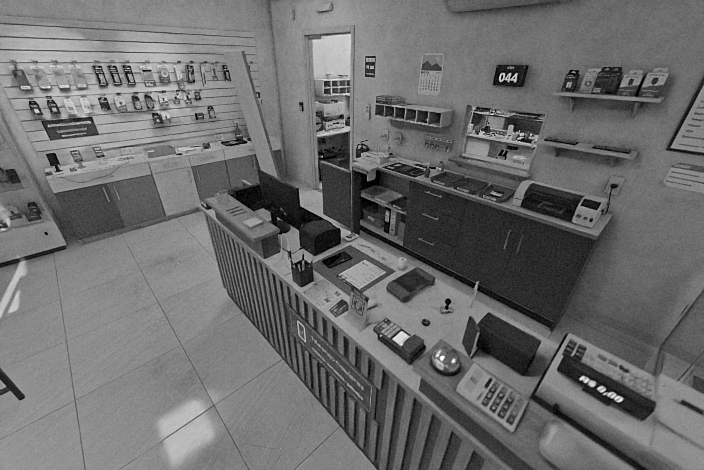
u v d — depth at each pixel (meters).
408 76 2.932
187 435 1.662
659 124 1.820
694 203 1.823
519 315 2.472
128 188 3.401
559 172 2.280
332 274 1.496
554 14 2.001
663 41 1.702
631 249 2.119
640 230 2.049
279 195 1.761
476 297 2.655
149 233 3.566
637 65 1.805
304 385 1.924
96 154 3.272
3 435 1.652
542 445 0.698
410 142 3.171
